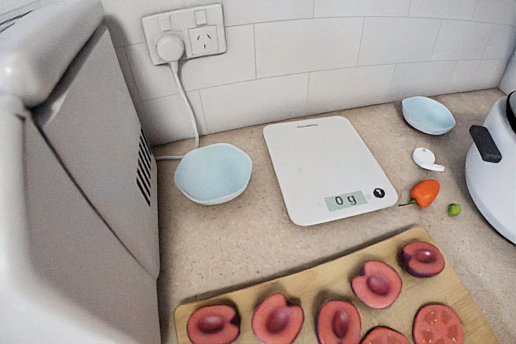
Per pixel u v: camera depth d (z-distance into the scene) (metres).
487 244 0.324
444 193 0.396
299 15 0.398
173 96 0.444
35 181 0.123
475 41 0.509
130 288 0.218
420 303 0.263
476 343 0.219
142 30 0.354
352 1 0.397
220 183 0.422
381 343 0.233
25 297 0.102
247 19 0.385
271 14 0.387
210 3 0.354
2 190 0.102
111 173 0.233
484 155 0.295
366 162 0.428
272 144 0.466
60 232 0.137
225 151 0.453
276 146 0.462
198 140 0.469
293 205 0.376
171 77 0.419
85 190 0.184
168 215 0.392
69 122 0.167
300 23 0.408
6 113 0.111
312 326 0.259
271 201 0.405
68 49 0.178
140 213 0.296
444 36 0.483
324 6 0.395
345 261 0.309
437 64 0.534
